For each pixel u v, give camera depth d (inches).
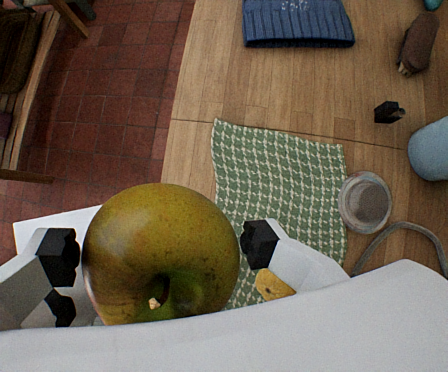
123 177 51.91
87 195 52.15
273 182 14.63
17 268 2.08
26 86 44.69
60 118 54.54
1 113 42.36
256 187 14.66
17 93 44.89
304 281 3.05
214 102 15.37
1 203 53.69
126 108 53.47
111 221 3.01
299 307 2.04
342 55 15.19
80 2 49.30
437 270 13.35
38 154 54.08
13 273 2.00
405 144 14.34
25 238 18.21
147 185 3.82
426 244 13.60
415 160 13.42
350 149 14.55
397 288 2.34
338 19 14.15
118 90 54.11
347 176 14.41
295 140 14.76
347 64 15.10
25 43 41.98
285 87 15.19
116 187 51.87
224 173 14.84
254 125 15.07
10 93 44.54
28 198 53.19
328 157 14.54
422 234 13.69
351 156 14.51
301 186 14.50
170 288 3.63
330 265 3.05
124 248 2.82
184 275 3.51
